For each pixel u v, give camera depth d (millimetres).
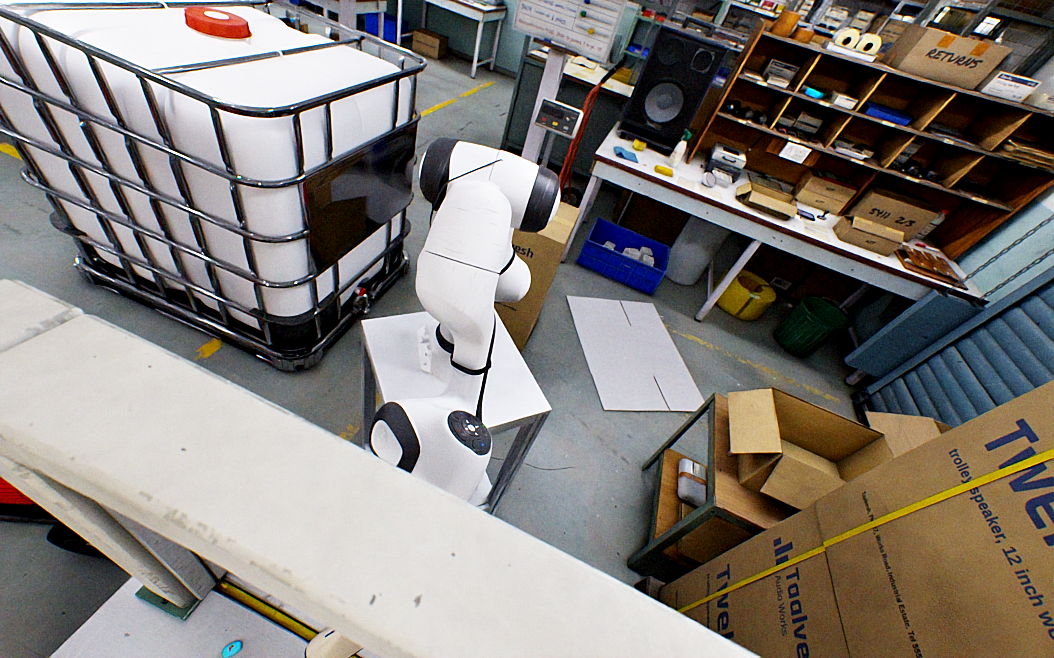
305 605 284
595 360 2452
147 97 1226
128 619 710
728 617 1121
